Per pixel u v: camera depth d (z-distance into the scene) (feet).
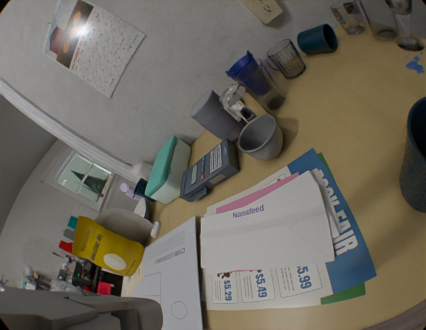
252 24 1.154
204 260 0.920
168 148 1.841
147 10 0.998
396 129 0.431
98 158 2.363
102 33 1.066
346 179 0.578
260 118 0.976
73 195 6.399
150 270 1.321
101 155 2.309
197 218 1.283
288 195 0.703
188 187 1.390
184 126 2.058
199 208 1.332
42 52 0.948
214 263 0.857
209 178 1.230
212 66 1.497
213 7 1.036
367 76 0.629
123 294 1.502
